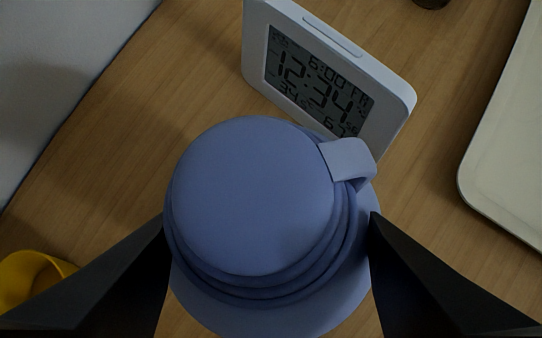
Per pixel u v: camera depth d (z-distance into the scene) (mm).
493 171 304
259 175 84
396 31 338
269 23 257
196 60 342
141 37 350
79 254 312
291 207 83
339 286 120
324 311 122
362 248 123
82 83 338
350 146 90
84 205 320
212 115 330
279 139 86
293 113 319
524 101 314
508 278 289
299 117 317
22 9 239
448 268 93
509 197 298
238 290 97
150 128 331
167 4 356
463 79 325
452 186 307
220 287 98
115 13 322
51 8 261
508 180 301
